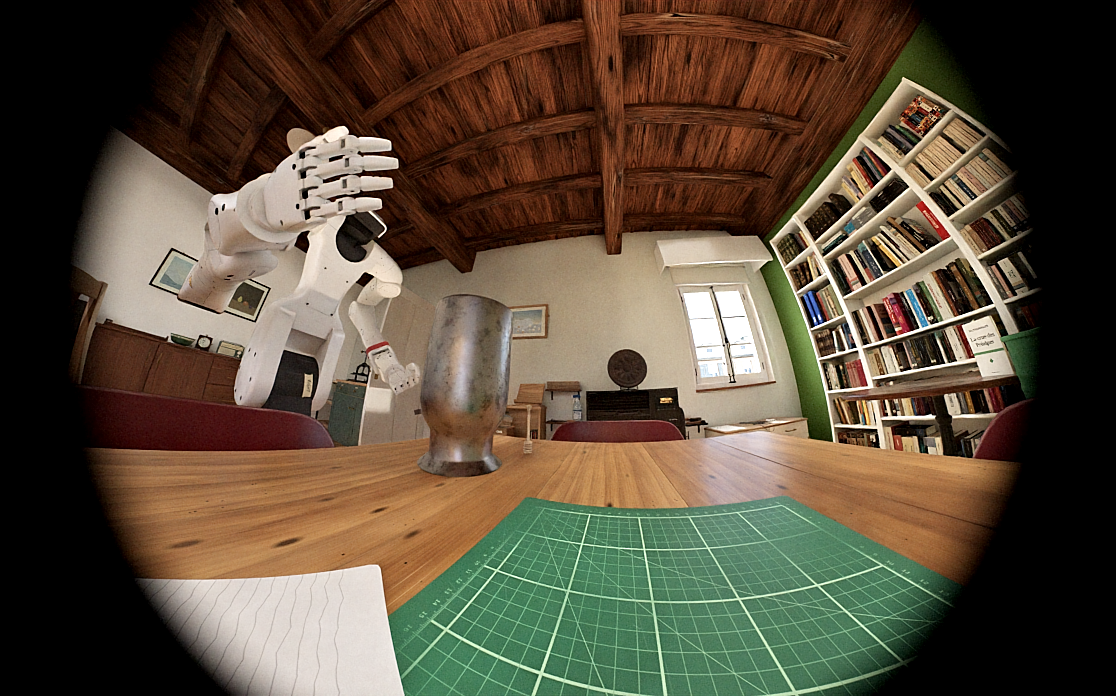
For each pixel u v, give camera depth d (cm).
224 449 13.4
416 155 155.2
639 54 86.4
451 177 185.6
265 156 103.2
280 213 11.6
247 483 8.3
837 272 93.9
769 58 63.3
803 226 116.9
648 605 6.3
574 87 112.7
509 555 10.8
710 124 115.1
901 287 56.0
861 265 74.6
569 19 70.7
